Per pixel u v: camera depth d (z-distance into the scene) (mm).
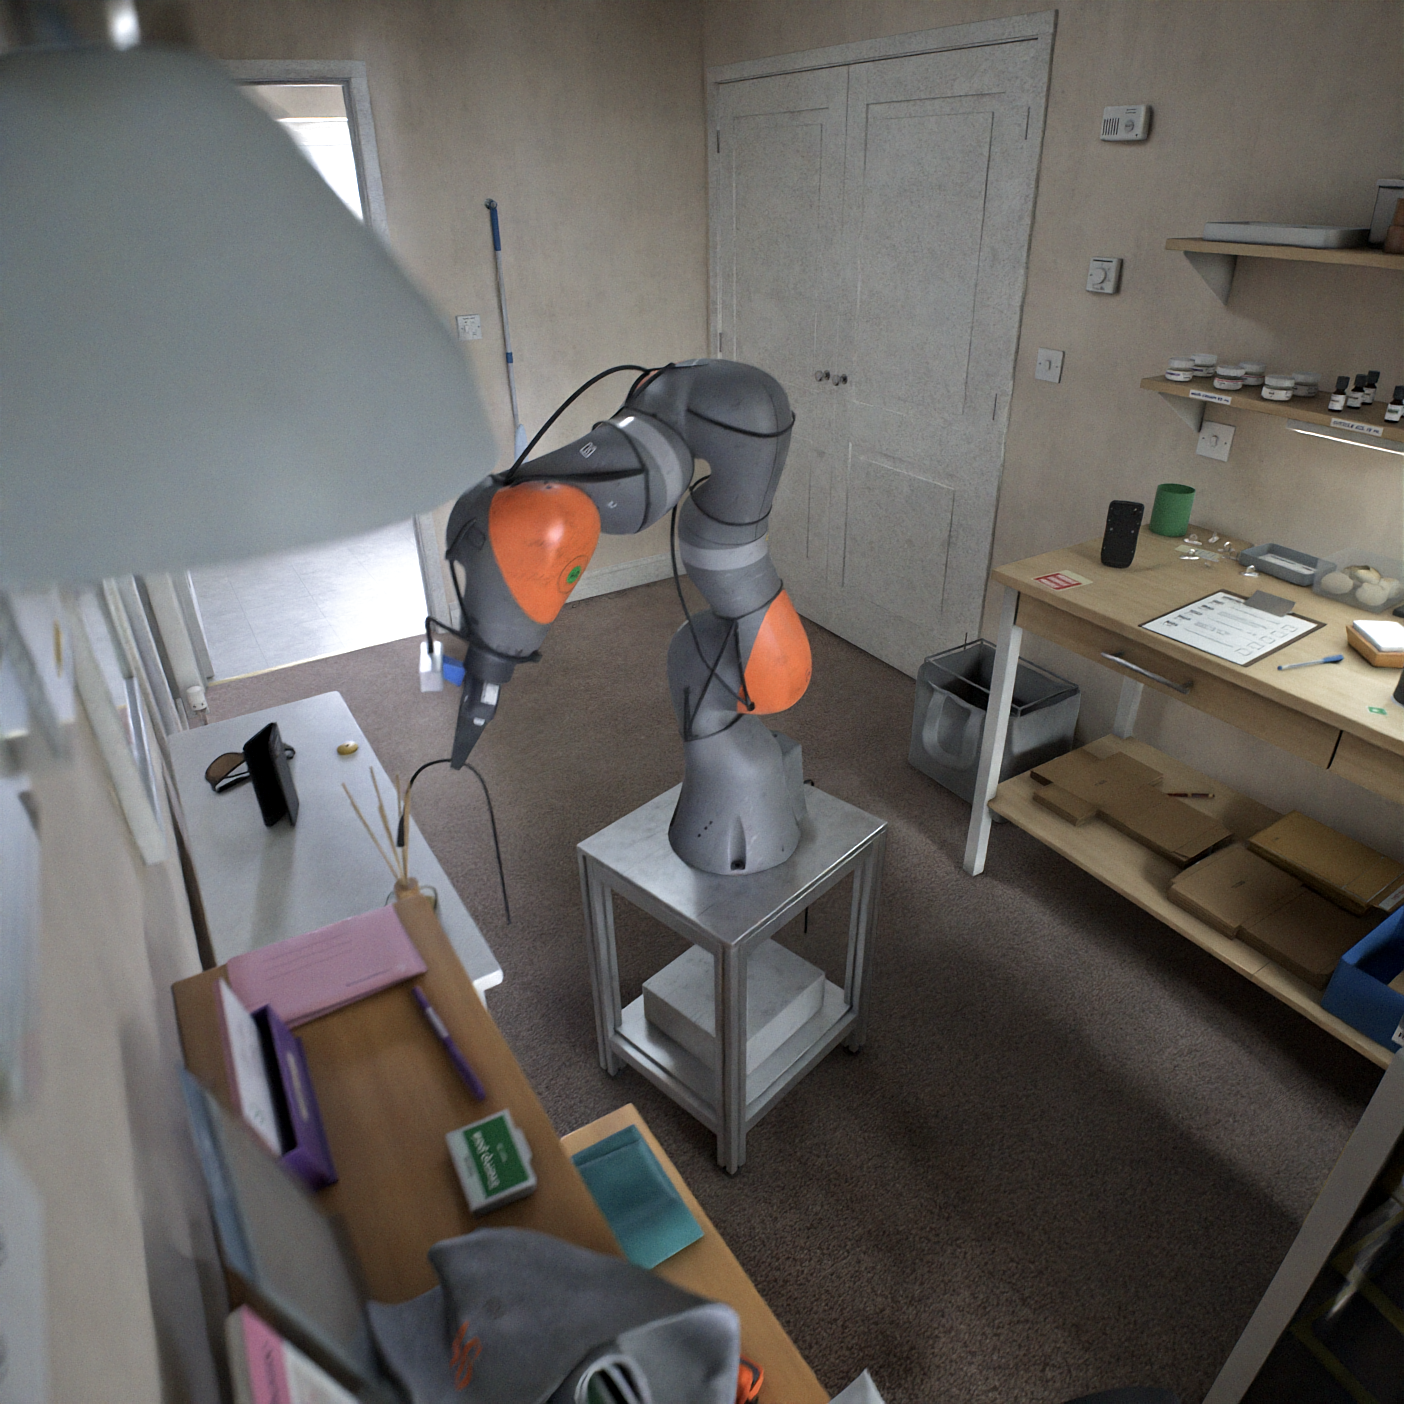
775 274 3587
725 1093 1699
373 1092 773
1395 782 1544
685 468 1169
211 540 195
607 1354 524
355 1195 692
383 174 3175
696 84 3599
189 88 200
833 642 3845
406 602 4293
